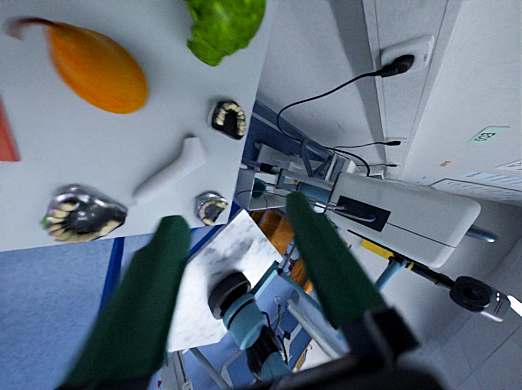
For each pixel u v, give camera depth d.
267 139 1.476
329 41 0.358
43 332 0.779
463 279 0.259
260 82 0.638
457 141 0.642
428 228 0.228
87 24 0.132
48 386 0.880
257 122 1.291
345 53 0.379
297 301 4.219
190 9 0.148
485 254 1.782
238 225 0.407
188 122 0.227
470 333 1.614
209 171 0.282
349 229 0.328
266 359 0.308
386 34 0.254
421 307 2.199
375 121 0.694
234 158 0.310
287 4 0.299
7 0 0.103
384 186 0.273
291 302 4.327
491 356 1.295
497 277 1.640
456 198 0.208
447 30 0.220
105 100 0.128
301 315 3.993
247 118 0.297
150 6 0.155
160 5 0.160
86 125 0.156
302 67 0.477
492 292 0.224
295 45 0.398
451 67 0.328
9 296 0.648
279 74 0.547
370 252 2.755
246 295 0.425
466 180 1.202
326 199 0.656
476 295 0.235
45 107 0.133
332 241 0.061
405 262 0.338
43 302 0.741
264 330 0.355
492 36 0.248
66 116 0.144
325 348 3.458
